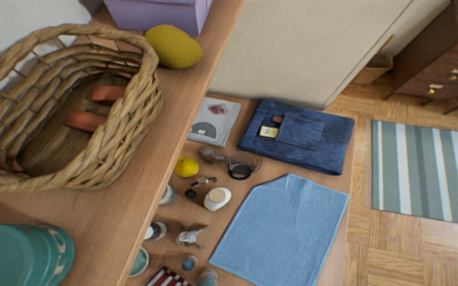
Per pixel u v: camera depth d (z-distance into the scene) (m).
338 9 0.529
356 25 0.557
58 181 0.190
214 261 0.712
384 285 1.409
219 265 0.707
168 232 0.755
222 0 0.433
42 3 0.330
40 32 0.266
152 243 0.742
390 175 1.697
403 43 1.838
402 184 1.667
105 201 0.276
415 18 1.630
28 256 0.198
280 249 0.724
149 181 0.286
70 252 0.246
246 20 0.608
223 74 0.852
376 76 1.933
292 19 0.577
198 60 0.342
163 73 0.359
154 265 0.715
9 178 0.193
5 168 0.258
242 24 0.623
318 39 0.619
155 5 0.347
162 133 0.314
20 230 0.208
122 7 0.359
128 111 0.228
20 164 0.289
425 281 1.415
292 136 0.824
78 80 0.338
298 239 0.736
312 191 0.800
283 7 0.552
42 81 0.296
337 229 0.751
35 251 0.202
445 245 1.498
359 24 0.553
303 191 0.795
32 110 0.292
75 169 0.194
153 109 0.322
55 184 0.190
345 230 0.749
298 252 0.720
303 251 0.721
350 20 0.548
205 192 0.809
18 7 0.302
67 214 0.270
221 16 0.414
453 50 1.354
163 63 0.335
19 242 0.202
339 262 0.710
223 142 0.879
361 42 0.600
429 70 1.529
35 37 0.263
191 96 0.340
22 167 0.286
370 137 1.838
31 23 0.324
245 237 0.741
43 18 0.338
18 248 0.201
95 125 0.295
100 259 0.249
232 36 0.670
